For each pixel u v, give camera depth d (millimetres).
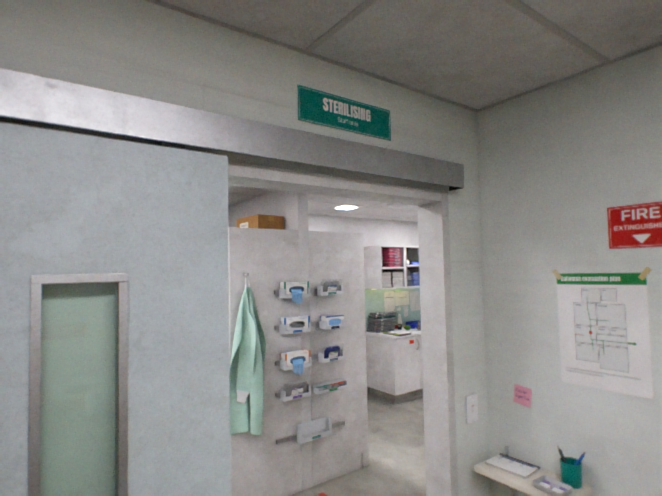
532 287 1738
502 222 1850
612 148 1507
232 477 3043
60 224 923
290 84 1366
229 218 4636
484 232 1921
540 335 1709
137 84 1090
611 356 1501
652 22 1267
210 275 1115
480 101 1845
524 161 1771
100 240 967
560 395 1643
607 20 1251
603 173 1529
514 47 1395
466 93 1757
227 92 1236
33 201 897
